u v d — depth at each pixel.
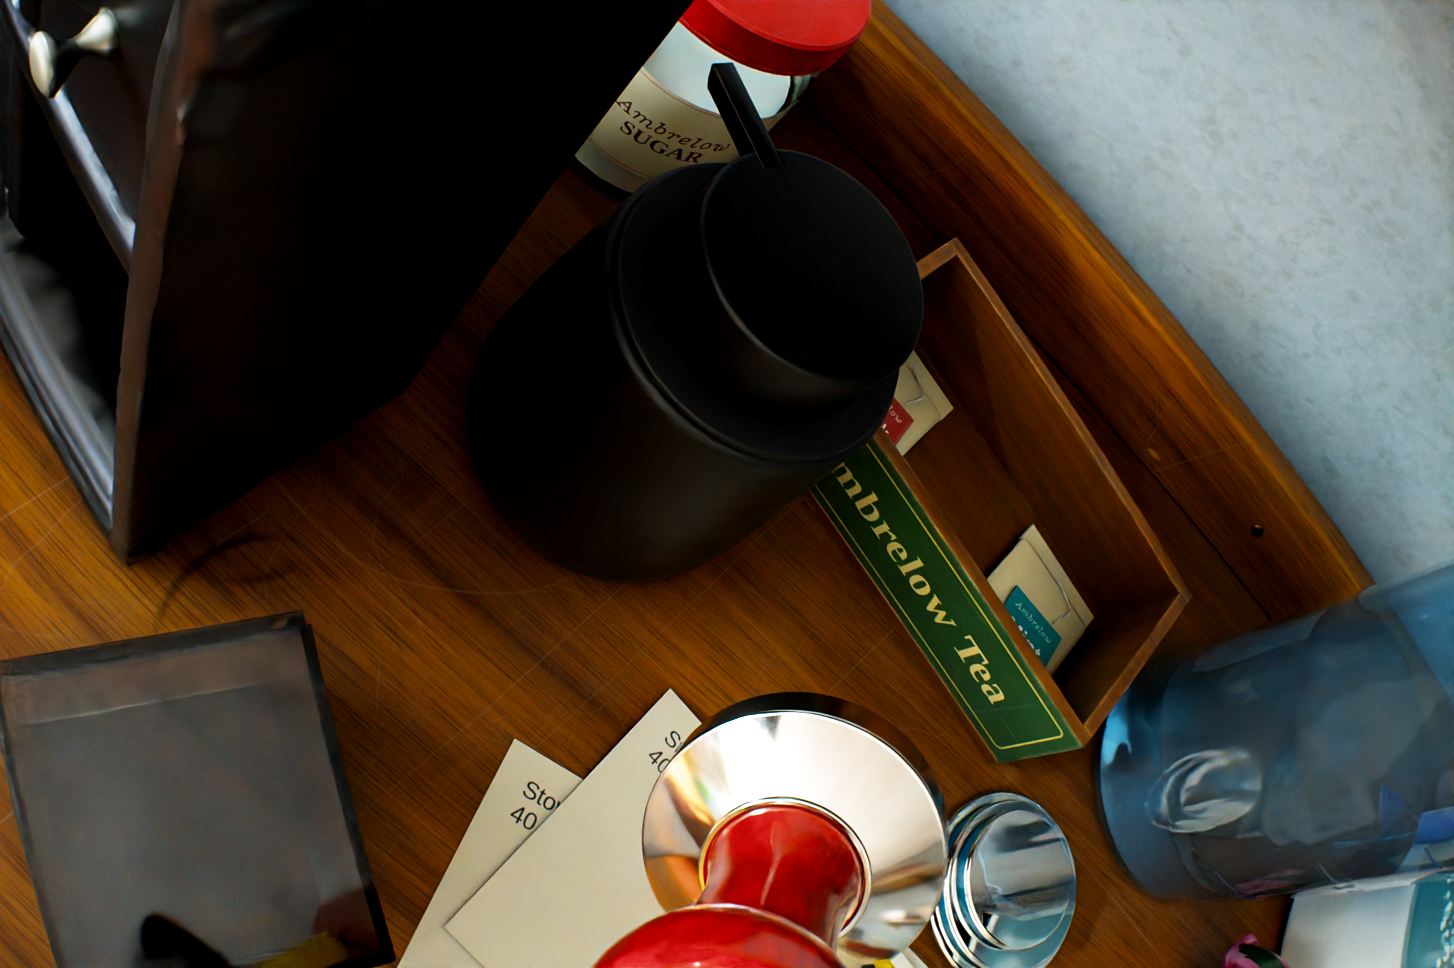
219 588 0.304
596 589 0.363
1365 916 0.435
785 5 0.336
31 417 0.287
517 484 0.318
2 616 0.268
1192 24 0.389
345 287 0.216
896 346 0.270
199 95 0.116
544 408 0.294
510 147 0.207
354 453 0.336
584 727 0.346
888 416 0.427
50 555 0.280
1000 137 0.442
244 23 0.107
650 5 0.184
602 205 0.409
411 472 0.343
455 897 0.310
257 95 0.124
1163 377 0.474
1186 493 0.512
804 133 0.472
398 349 0.292
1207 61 0.396
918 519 0.377
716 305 0.251
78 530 0.287
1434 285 0.399
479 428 0.326
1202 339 0.491
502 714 0.335
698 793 0.204
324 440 0.328
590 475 0.295
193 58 0.110
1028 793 0.424
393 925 0.299
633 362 0.264
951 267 0.426
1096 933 0.421
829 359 0.259
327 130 0.147
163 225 0.138
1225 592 0.523
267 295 0.189
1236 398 0.472
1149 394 0.485
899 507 0.381
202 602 0.300
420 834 0.311
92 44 0.166
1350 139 0.381
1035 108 0.457
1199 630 0.505
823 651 0.398
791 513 0.409
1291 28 0.365
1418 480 0.468
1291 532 0.490
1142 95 0.424
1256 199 0.426
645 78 0.355
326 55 0.127
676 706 0.362
